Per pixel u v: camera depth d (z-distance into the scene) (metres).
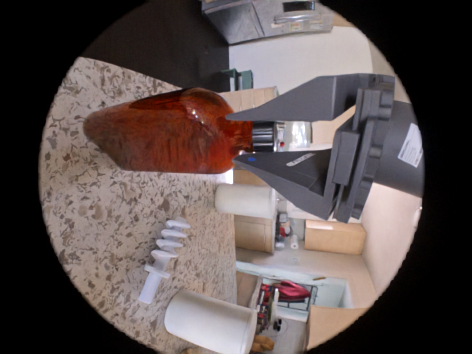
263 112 0.102
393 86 0.082
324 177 0.113
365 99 0.067
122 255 0.230
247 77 2.720
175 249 0.350
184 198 0.377
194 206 0.417
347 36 2.255
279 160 0.137
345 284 2.195
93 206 0.192
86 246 0.181
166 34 1.450
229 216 0.661
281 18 1.980
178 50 1.644
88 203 0.186
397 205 1.722
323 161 0.129
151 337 0.267
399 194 1.697
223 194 0.513
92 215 0.190
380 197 2.175
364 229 2.606
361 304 1.716
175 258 0.350
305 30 2.298
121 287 0.224
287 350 1.347
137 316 0.245
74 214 0.169
